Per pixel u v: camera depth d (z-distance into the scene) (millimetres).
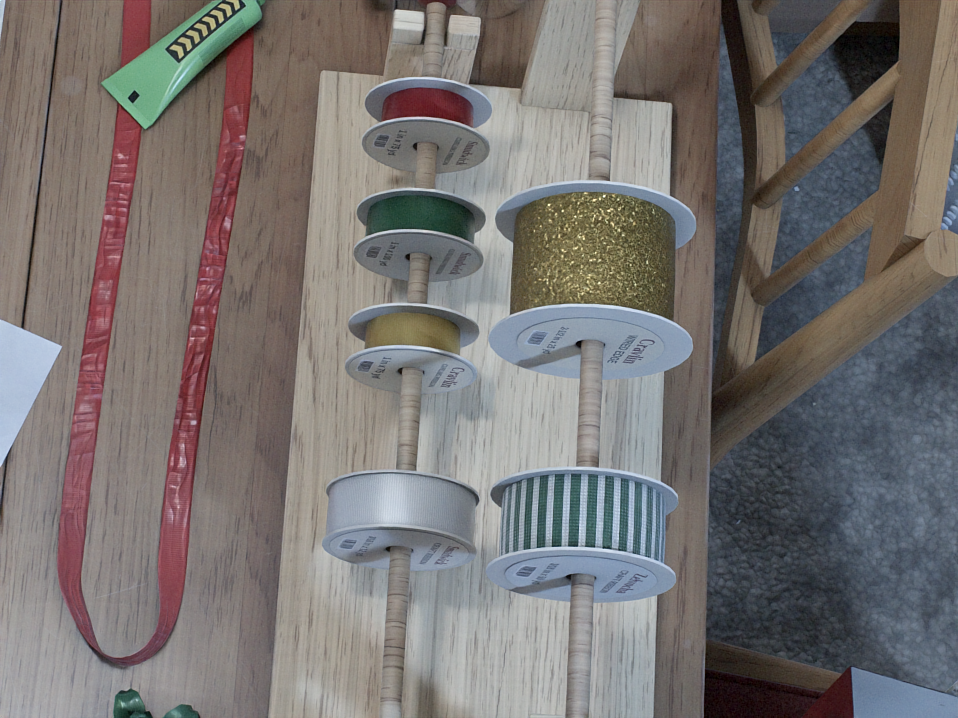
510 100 1583
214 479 1501
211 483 1500
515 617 1477
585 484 1272
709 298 1568
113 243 1543
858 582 2316
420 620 1471
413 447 1426
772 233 1712
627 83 1610
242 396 1520
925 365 2391
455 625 1472
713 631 2288
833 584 2313
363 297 1532
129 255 1542
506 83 1603
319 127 1566
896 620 2307
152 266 1541
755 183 1723
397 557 1404
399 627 1391
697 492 1527
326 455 1498
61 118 1567
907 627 2306
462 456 1505
